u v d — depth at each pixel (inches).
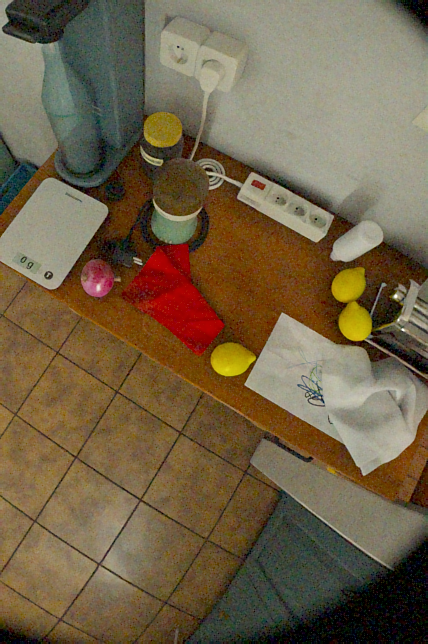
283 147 25.86
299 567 36.06
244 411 24.06
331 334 25.65
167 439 55.16
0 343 59.39
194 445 54.92
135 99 26.11
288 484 39.17
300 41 17.83
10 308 61.20
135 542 50.52
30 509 51.74
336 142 22.57
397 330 22.40
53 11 15.00
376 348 25.04
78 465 53.89
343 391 23.59
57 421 55.82
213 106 26.19
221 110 26.10
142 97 27.00
